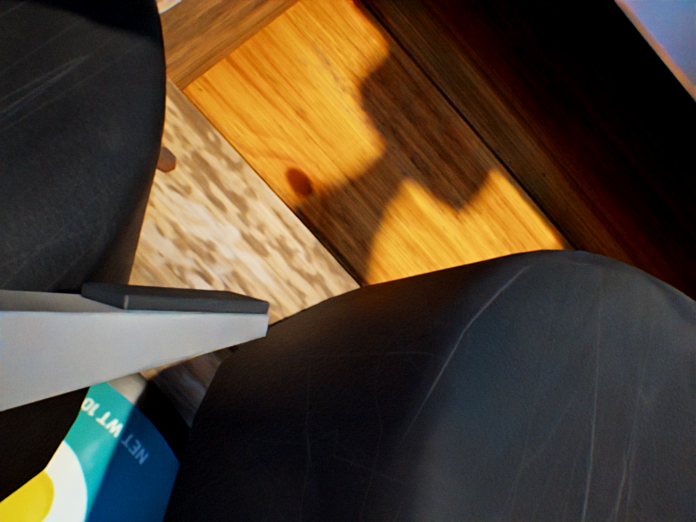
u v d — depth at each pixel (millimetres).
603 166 661
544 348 197
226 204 232
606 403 203
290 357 194
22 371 105
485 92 606
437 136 555
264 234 236
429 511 151
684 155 748
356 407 171
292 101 490
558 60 683
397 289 218
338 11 545
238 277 225
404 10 587
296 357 193
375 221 491
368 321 198
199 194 228
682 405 227
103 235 147
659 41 403
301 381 185
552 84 664
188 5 269
